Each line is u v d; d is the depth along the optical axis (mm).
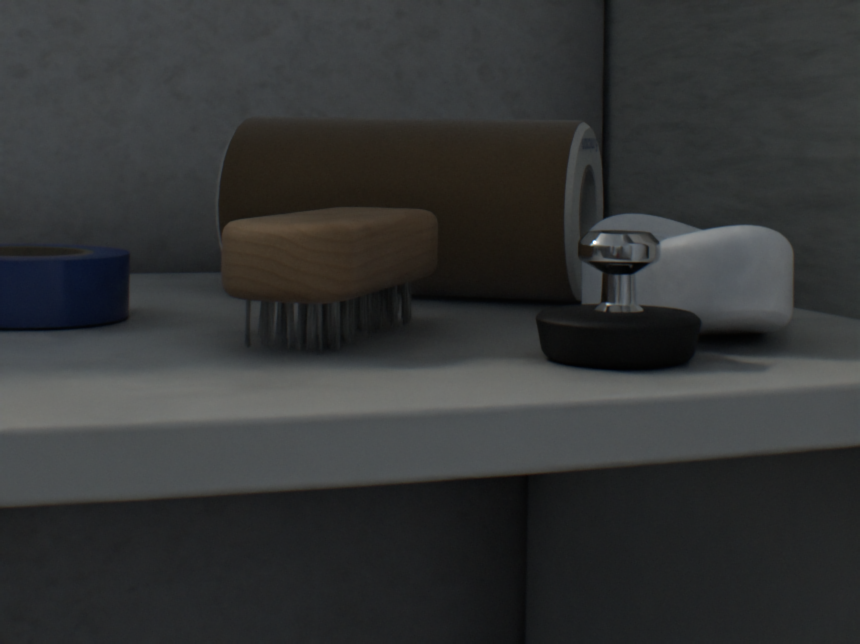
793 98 578
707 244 416
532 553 667
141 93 635
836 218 550
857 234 539
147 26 636
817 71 564
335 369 380
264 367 381
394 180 527
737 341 440
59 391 339
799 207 572
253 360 392
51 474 300
